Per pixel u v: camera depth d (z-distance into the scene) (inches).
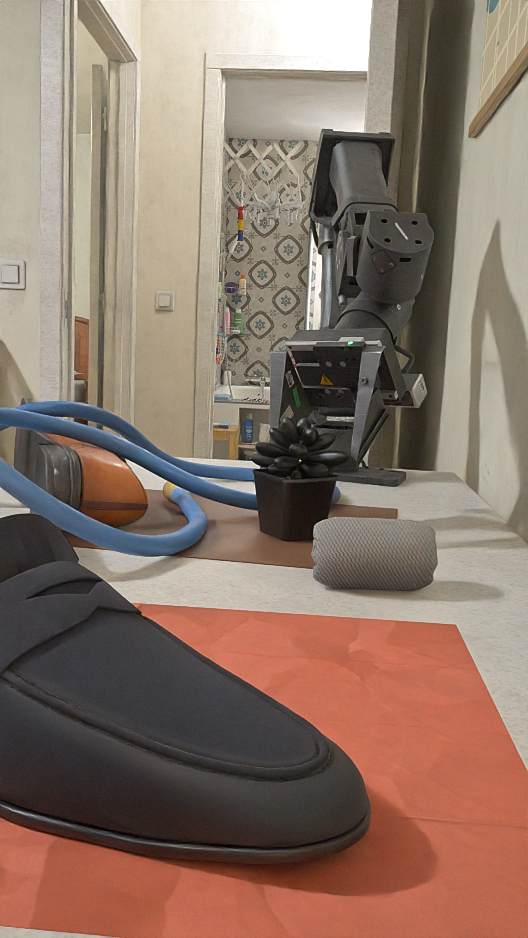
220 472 39.54
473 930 9.67
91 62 187.11
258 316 258.95
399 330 30.87
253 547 27.05
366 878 10.53
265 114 223.38
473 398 45.41
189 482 30.99
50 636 11.97
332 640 18.96
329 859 10.89
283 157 184.13
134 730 10.99
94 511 27.07
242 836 10.36
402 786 12.78
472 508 35.72
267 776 10.61
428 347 65.28
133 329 135.87
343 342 28.47
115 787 10.73
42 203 87.91
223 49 130.87
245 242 255.68
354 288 33.05
